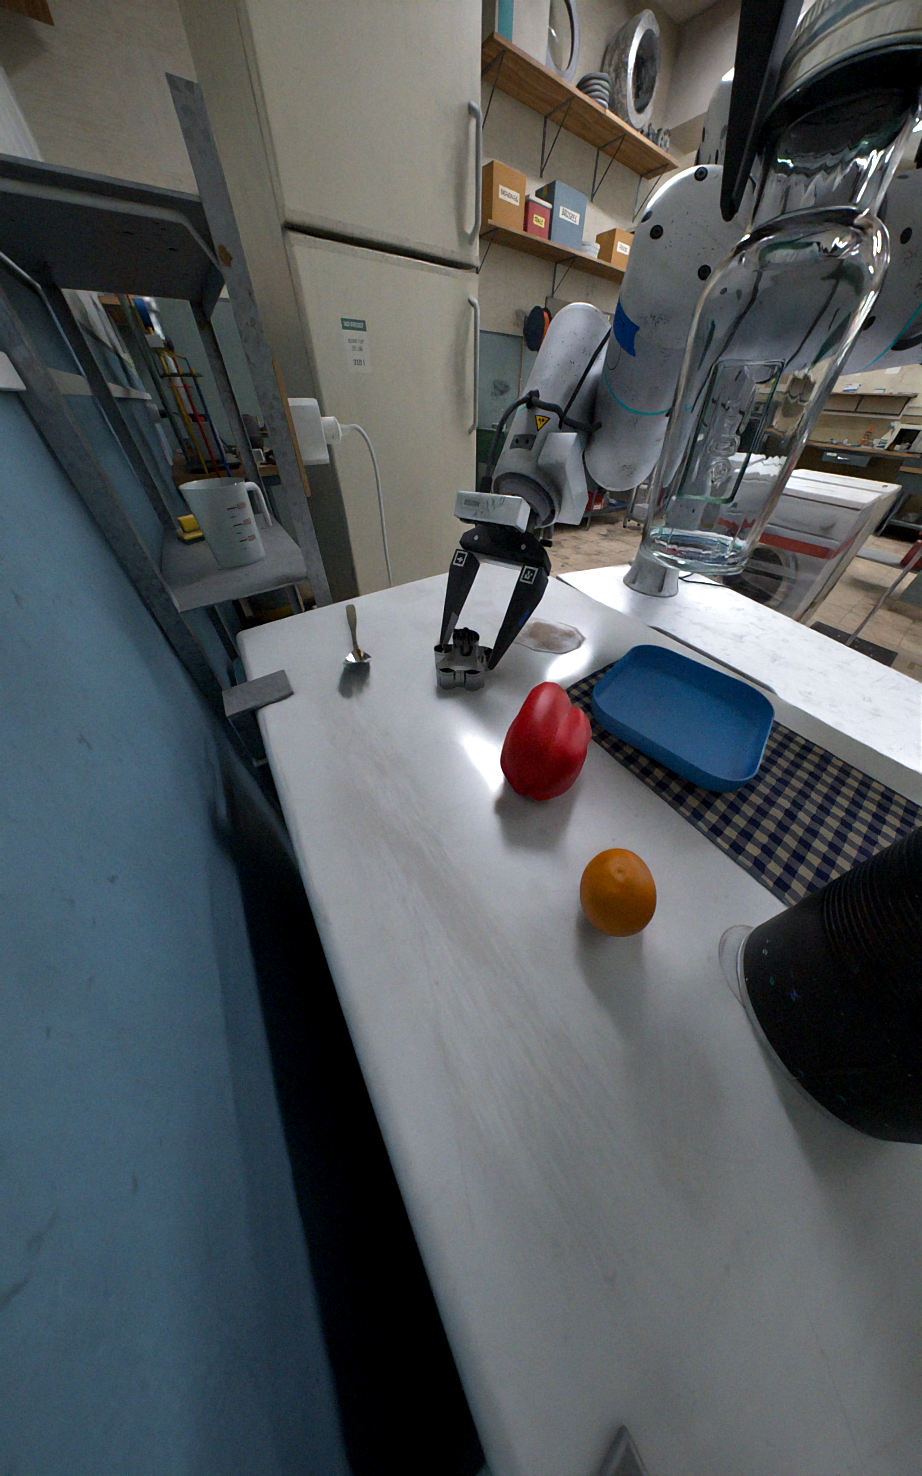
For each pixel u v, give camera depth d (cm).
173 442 213.2
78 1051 13.5
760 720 35.8
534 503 38.4
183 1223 14.6
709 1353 11.8
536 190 249.0
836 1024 14.3
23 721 17.7
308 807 28.3
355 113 69.2
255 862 48.1
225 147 84.7
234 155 81.7
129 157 153.0
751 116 10.4
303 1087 32.0
